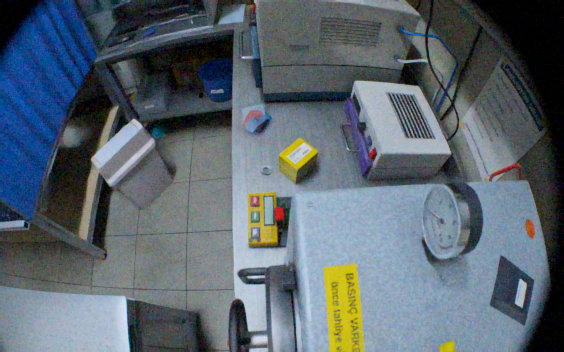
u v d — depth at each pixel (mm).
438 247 216
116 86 1264
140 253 1537
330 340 232
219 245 1534
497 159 463
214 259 1504
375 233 271
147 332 1348
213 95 1505
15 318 626
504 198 273
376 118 613
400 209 279
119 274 1489
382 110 623
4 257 1559
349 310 242
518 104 343
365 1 477
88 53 1213
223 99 1541
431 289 241
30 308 646
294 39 593
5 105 637
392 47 590
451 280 242
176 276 1475
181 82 1641
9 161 717
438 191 213
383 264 257
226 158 1758
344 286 252
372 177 674
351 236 271
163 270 1491
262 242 608
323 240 272
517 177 396
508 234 252
